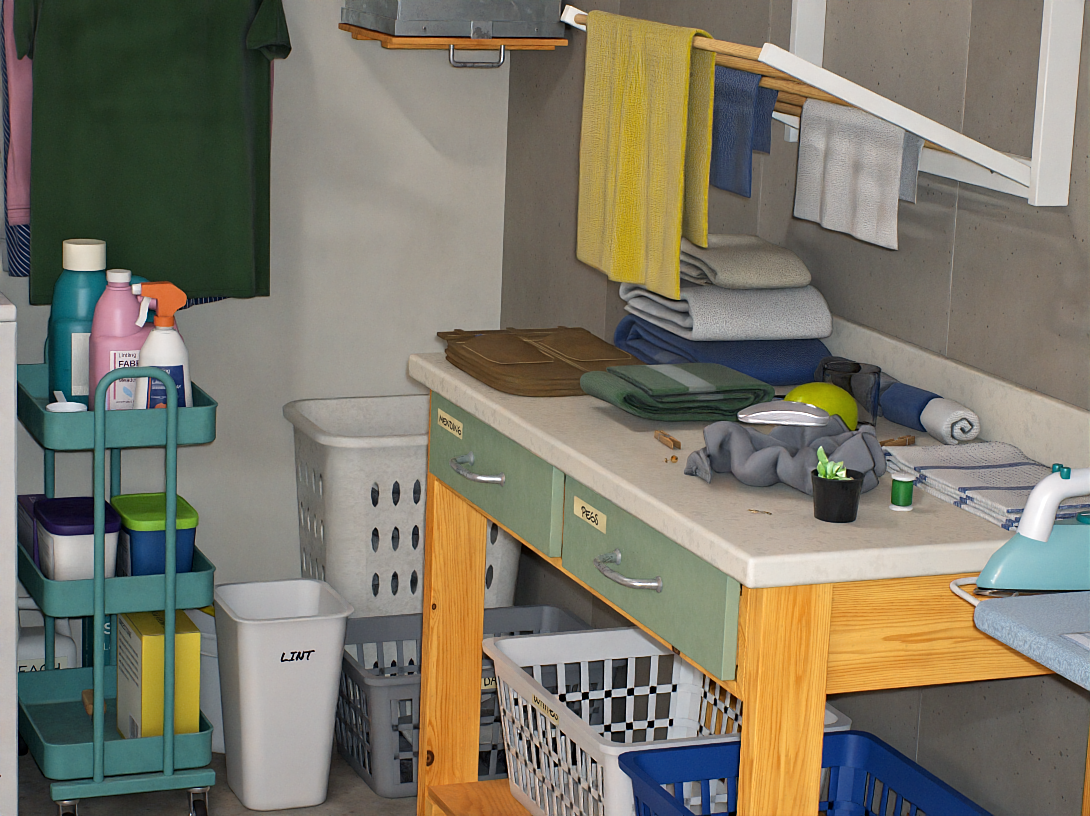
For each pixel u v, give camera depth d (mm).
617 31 3608
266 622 4428
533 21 4822
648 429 3525
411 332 5250
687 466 3287
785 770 2999
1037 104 3323
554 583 5094
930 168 3639
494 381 3735
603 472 3287
